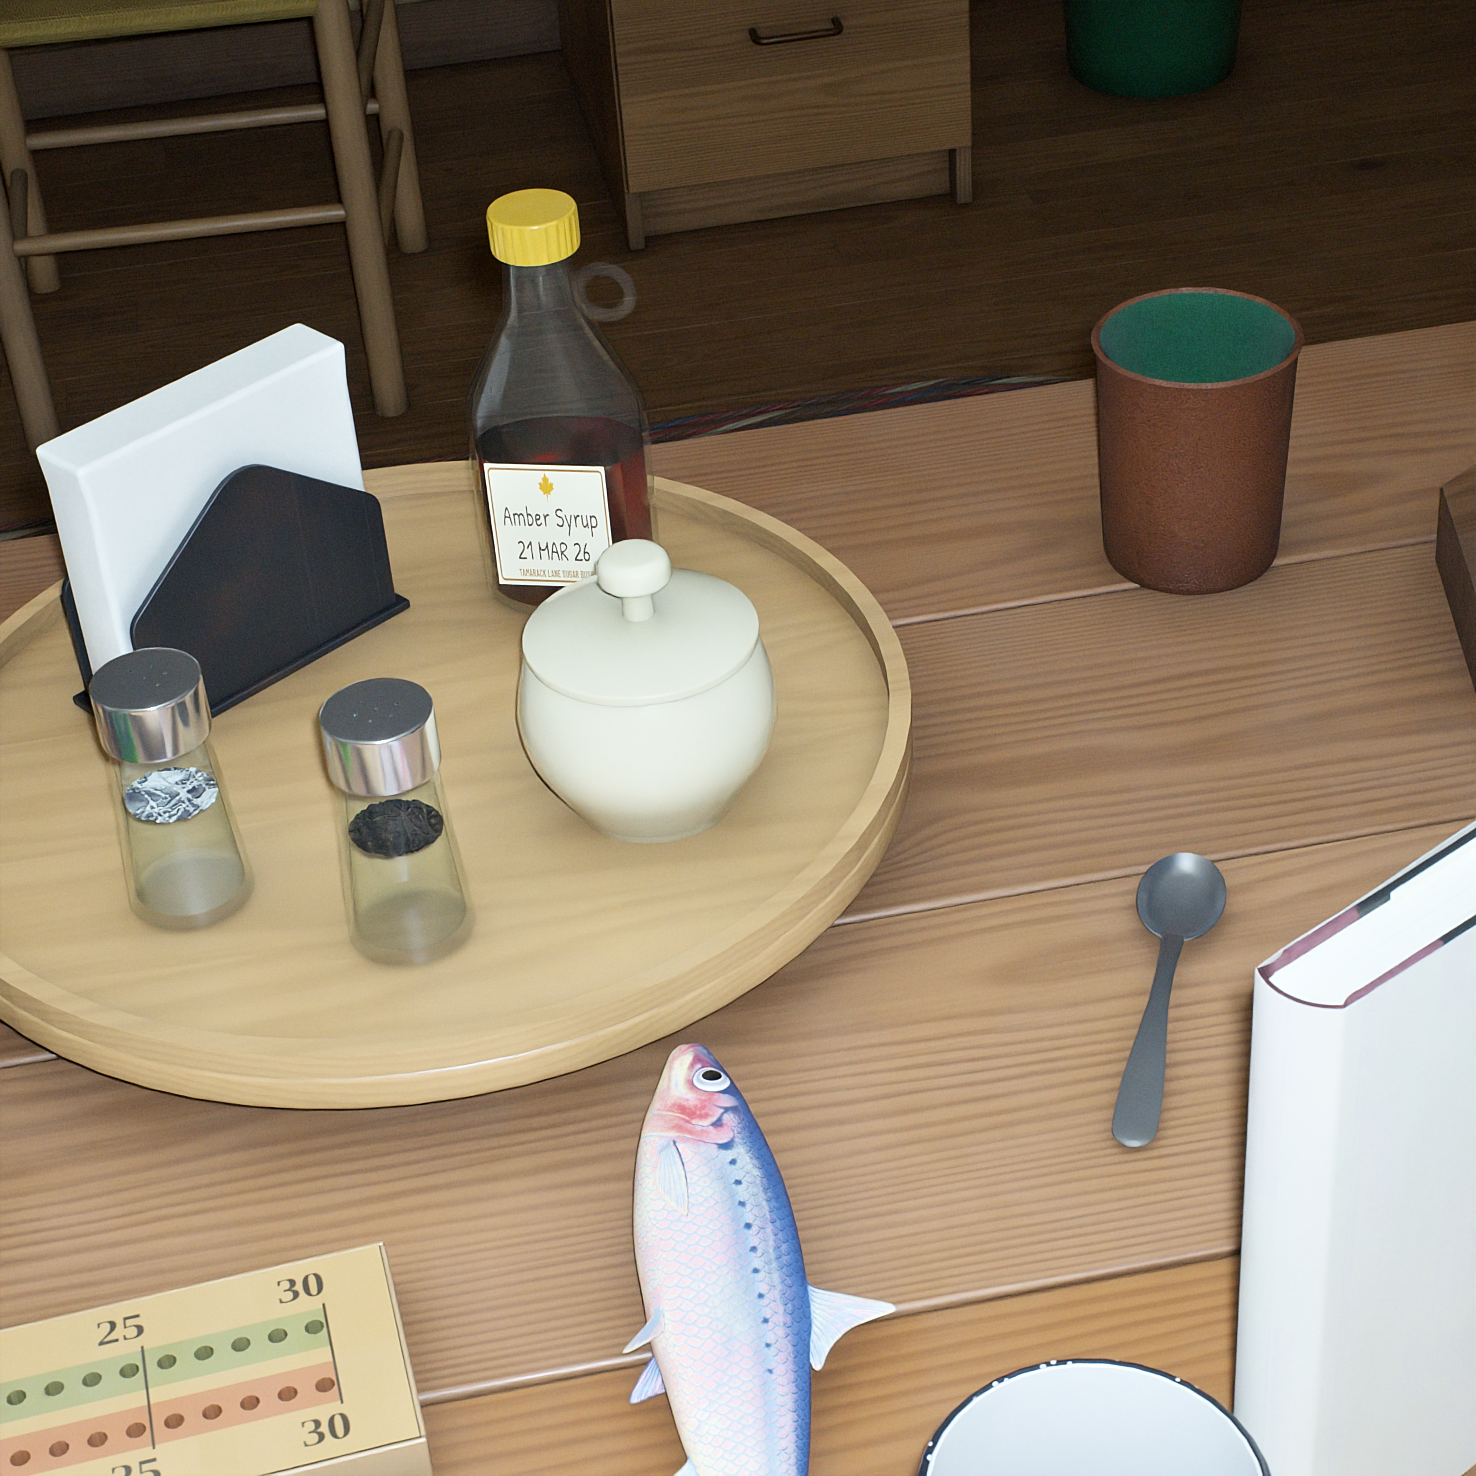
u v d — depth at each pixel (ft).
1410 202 10.372
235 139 11.523
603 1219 3.065
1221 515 3.878
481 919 3.296
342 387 3.657
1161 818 3.563
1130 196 10.568
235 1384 2.825
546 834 3.418
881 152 10.366
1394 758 3.631
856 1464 2.778
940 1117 3.157
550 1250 3.033
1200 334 3.990
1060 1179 3.068
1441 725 3.681
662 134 10.173
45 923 3.344
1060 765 3.666
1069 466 4.261
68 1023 3.173
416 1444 2.752
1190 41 11.118
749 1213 2.917
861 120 10.282
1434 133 10.825
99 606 3.539
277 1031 3.162
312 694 3.691
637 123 10.133
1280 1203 2.345
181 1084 3.144
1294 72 11.364
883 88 10.228
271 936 3.297
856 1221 3.038
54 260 10.484
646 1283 2.882
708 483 4.290
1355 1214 2.363
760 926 3.201
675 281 10.257
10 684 3.755
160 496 3.513
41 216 10.361
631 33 9.942
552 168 11.103
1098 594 3.993
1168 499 3.871
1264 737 3.686
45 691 3.737
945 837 3.561
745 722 3.294
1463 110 10.975
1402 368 4.431
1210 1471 2.512
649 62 10.013
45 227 10.396
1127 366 3.983
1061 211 10.506
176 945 3.295
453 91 11.771
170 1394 2.820
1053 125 11.113
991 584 4.016
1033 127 11.111
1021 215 10.501
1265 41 11.629
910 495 4.224
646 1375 2.866
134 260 10.683
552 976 3.206
